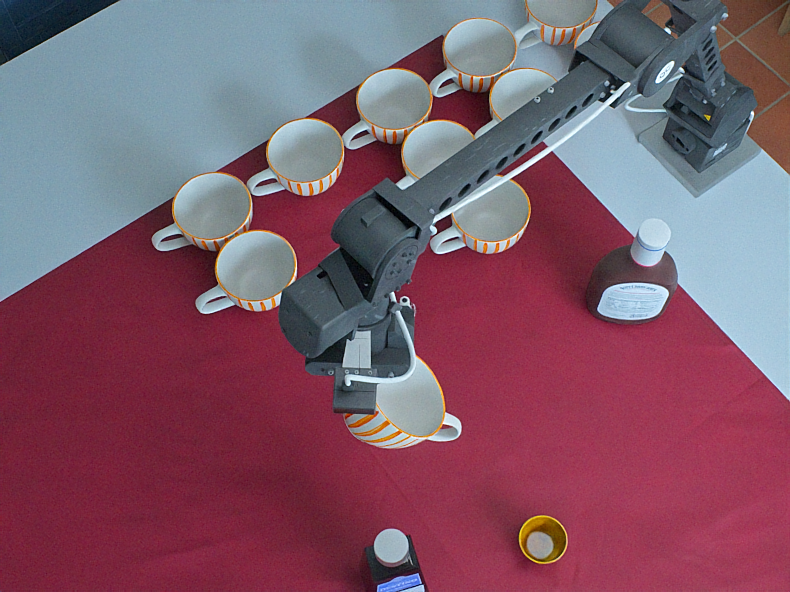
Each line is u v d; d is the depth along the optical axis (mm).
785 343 1645
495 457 1577
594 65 1242
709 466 1567
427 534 1532
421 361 1326
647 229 1456
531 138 1193
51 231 1744
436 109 1829
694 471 1564
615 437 1587
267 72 1867
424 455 1580
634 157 1785
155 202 1763
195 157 1798
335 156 1753
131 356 1651
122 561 1523
